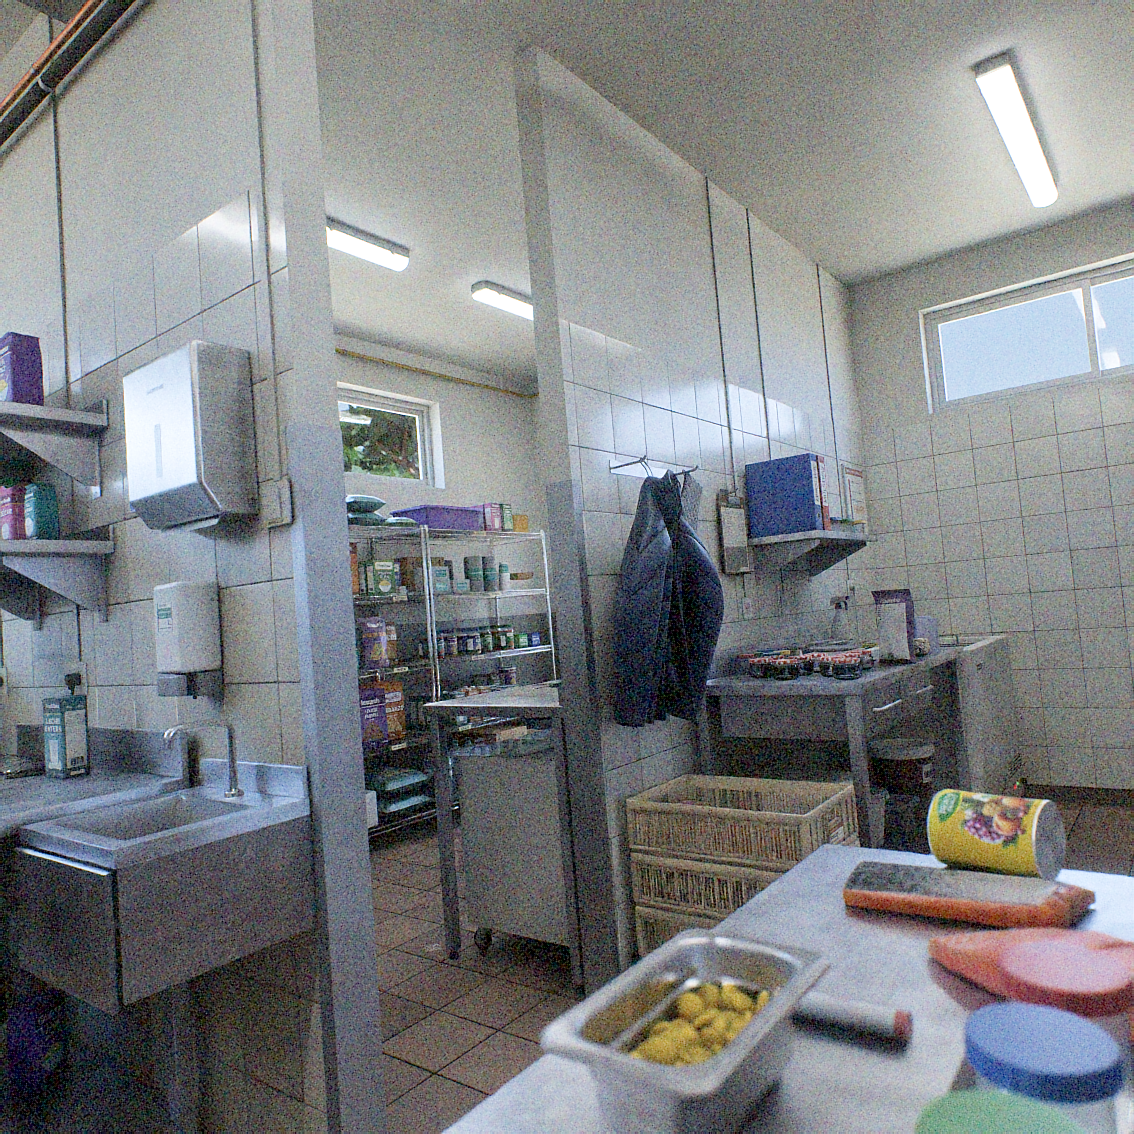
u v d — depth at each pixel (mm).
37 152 2346
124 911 1289
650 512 2546
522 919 2807
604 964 2472
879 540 4854
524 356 5771
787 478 3393
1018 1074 364
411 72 2706
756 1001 537
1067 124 3338
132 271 1998
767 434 3780
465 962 2885
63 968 1372
